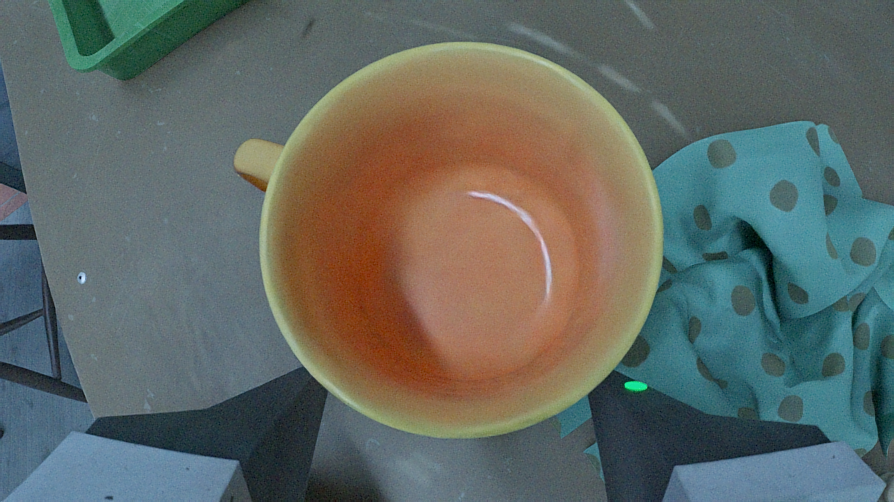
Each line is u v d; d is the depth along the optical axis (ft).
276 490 0.298
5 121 2.839
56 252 0.831
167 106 0.888
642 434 0.293
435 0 0.927
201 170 0.860
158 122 0.882
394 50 0.904
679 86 0.890
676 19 0.923
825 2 0.948
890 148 0.870
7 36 0.944
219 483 0.229
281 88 0.891
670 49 0.907
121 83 0.903
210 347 0.797
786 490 0.211
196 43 0.917
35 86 0.911
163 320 0.806
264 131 0.873
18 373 2.830
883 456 0.741
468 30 0.912
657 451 0.266
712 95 0.887
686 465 0.240
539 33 0.911
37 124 0.891
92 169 0.865
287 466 0.323
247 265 0.825
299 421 0.356
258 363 0.792
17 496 0.198
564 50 0.903
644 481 0.280
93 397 0.776
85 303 0.811
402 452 0.764
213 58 0.908
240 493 0.244
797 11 0.939
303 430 0.364
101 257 0.829
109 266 0.825
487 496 0.749
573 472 0.755
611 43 0.908
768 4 0.940
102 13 0.926
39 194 0.857
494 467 0.759
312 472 0.757
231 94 0.890
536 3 0.926
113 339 0.798
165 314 0.808
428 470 0.758
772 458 0.235
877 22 0.940
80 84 0.907
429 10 0.922
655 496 0.260
